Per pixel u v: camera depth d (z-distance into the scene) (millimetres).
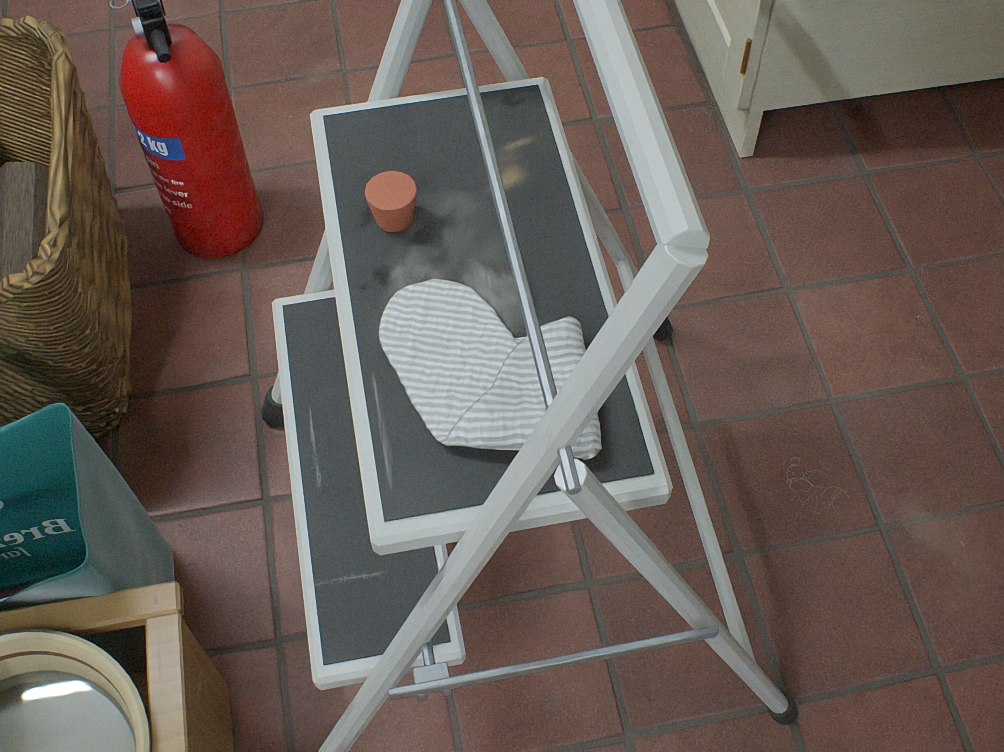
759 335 1336
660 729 1095
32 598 920
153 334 1344
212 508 1224
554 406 580
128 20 1641
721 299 1367
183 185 1288
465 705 1107
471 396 739
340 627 908
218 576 1181
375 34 1618
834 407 1286
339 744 960
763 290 1372
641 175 504
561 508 713
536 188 848
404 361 759
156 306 1366
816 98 1418
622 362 536
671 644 786
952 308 1355
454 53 1598
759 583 1172
